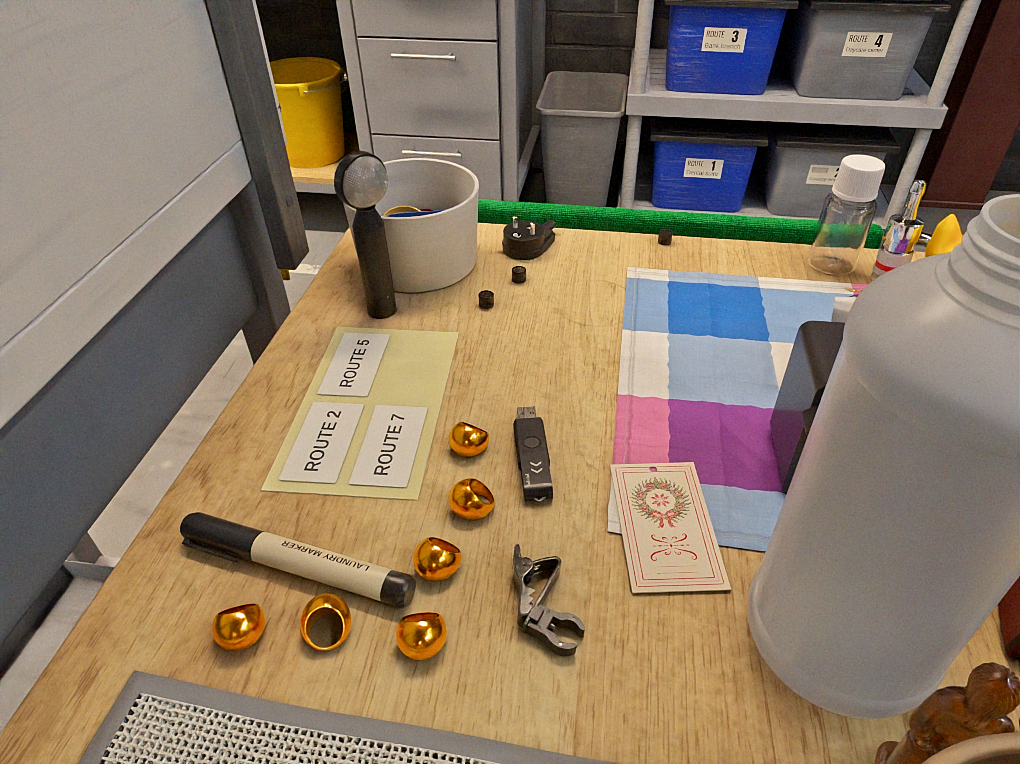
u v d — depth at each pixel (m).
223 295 0.633
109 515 1.426
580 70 2.428
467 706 0.322
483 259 0.618
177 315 0.569
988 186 2.321
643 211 0.701
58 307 0.397
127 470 0.526
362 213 0.498
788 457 0.399
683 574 0.371
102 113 0.416
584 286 0.584
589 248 0.630
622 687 0.328
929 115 1.915
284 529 0.399
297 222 0.638
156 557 0.385
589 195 2.237
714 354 0.511
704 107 1.992
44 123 0.376
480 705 0.322
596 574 0.374
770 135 2.254
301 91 2.019
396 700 0.324
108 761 0.303
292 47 2.529
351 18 1.812
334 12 2.430
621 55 2.377
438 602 0.362
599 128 2.078
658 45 2.339
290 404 0.478
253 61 0.540
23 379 0.378
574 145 2.127
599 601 0.362
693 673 0.332
